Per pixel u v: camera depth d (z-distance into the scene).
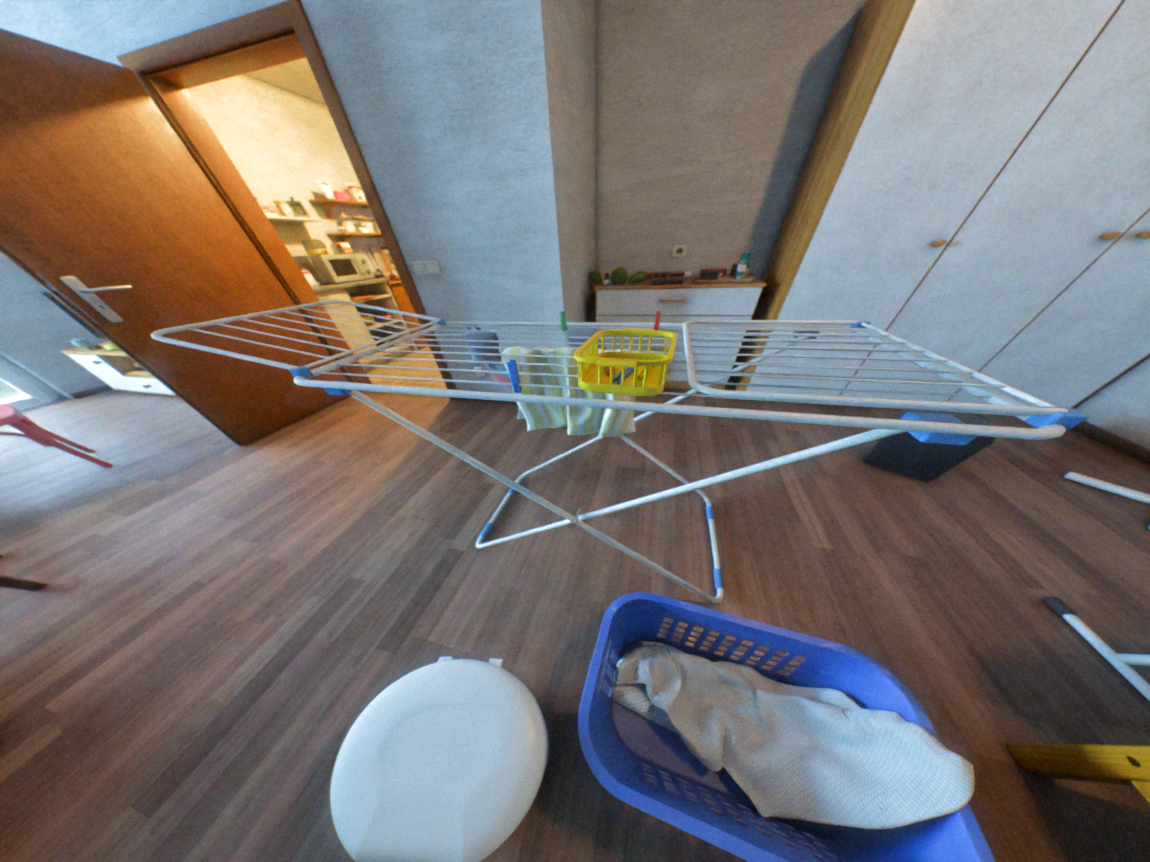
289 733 0.709
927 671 0.752
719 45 1.376
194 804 0.622
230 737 0.708
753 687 0.716
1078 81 0.945
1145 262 1.173
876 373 1.689
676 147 1.636
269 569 1.089
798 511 1.202
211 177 1.537
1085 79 0.940
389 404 2.243
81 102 1.174
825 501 1.240
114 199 1.274
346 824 0.443
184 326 0.681
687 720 0.664
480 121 1.155
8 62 1.040
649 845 0.554
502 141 1.181
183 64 1.251
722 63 1.408
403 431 1.892
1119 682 0.717
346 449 1.745
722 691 0.719
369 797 0.460
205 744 0.700
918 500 1.221
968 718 0.677
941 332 1.485
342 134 1.275
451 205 1.379
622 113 1.594
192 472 1.623
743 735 0.634
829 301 1.503
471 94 1.109
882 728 0.544
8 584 1.007
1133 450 1.376
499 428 1.868
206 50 1.186
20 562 1.168
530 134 1.148
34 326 2.419
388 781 0.473
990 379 0.404
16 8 1.244
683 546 1.090
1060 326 1.365
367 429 1.935
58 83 1.126
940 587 0.924
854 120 1.149
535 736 0.514
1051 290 1.290
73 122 1.165
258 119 2.236
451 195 1.351
